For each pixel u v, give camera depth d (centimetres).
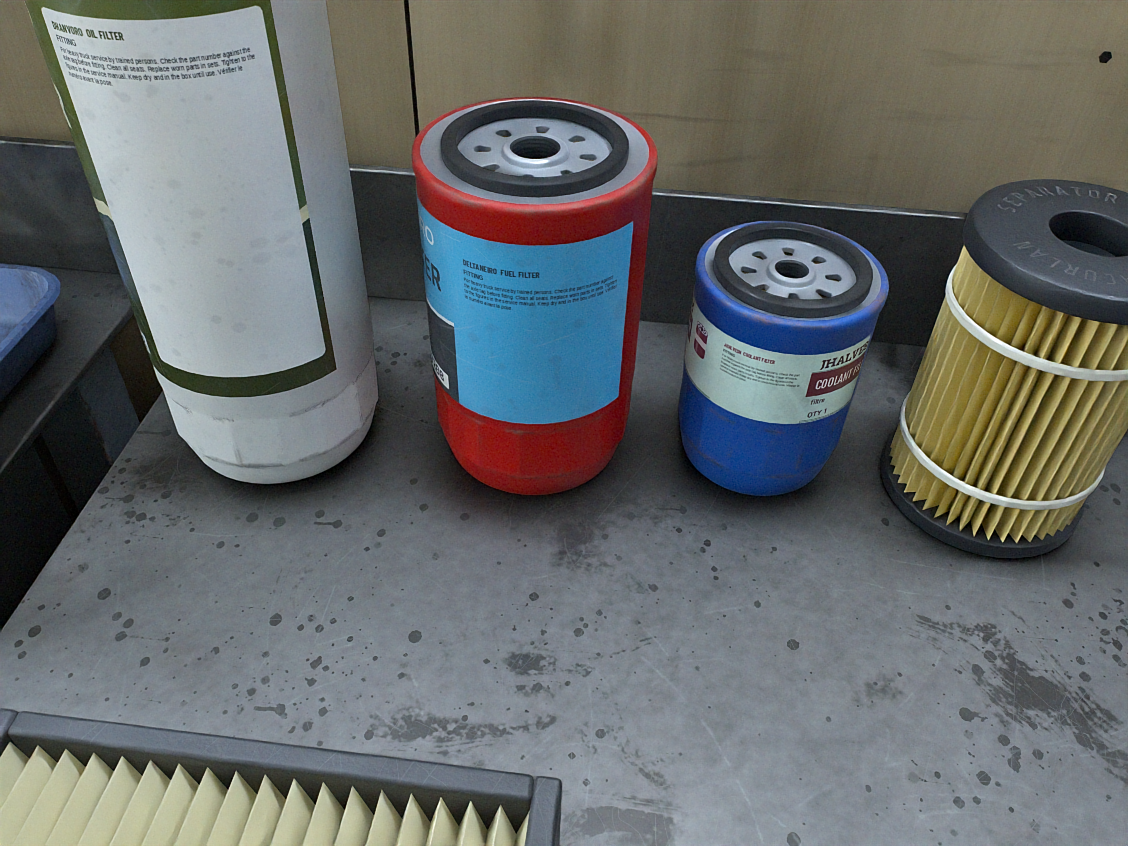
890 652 45.8
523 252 40.5
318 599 47.3
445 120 45.1
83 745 33.1
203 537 50.1
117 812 32.9
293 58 38.3
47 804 32.5
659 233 60.7
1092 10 51.7
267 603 47.0
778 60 55.5
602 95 58.2
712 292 45.5
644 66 56.7
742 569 49.4
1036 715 43.4
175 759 33.0
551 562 49.4
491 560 49.4
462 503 52.4
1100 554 50.7
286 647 45.1
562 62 57.1
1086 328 41.0
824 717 43.1
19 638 45.2
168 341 45.2
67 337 62.6
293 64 38.4
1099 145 56.6
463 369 46.4
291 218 41.8
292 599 47.2
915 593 48.5
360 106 60.6
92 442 70.8
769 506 52.8
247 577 48.2
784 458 49.8
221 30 35.5
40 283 61.2
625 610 47.2
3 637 45.2
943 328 47.1
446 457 55.0
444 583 48.2
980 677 44.8
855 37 54.1
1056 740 42.5
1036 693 44.3
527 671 44.5
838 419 49.7
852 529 51.6
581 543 50.4
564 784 40.4
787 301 44.2
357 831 32.8
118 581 47.8
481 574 48.7
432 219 42.0
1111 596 48.6
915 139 57.7
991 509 49.5
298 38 38.1
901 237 58.8
